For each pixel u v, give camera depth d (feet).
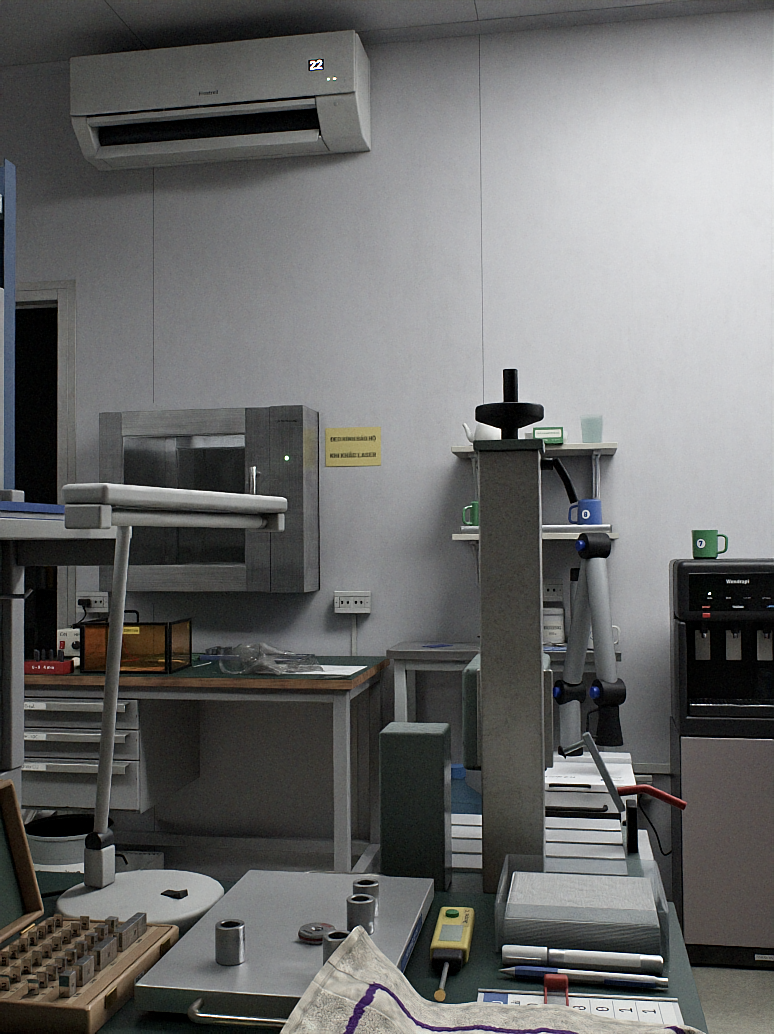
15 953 2.938
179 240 12.036
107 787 3.601
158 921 3.299
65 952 2.894
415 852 3.898
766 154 10.927
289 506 11.041
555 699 10.049
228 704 11.778
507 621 3.928
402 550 11.482
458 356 11.434
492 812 3.918
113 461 11.401
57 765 9.971
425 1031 2.616
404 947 2.979
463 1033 2.584
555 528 10.432
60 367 12.239
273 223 11.845
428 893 3.453
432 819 3.891
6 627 3.927
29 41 11.775
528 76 11.386
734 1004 8.713
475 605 11.325
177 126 11.615
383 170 11.640
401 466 11.510
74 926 3.106
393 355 11.561
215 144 11.423
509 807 3.907
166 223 12.070
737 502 10.881
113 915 3.329
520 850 3.896
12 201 5.622
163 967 2.847
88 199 12.248
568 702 9.915
